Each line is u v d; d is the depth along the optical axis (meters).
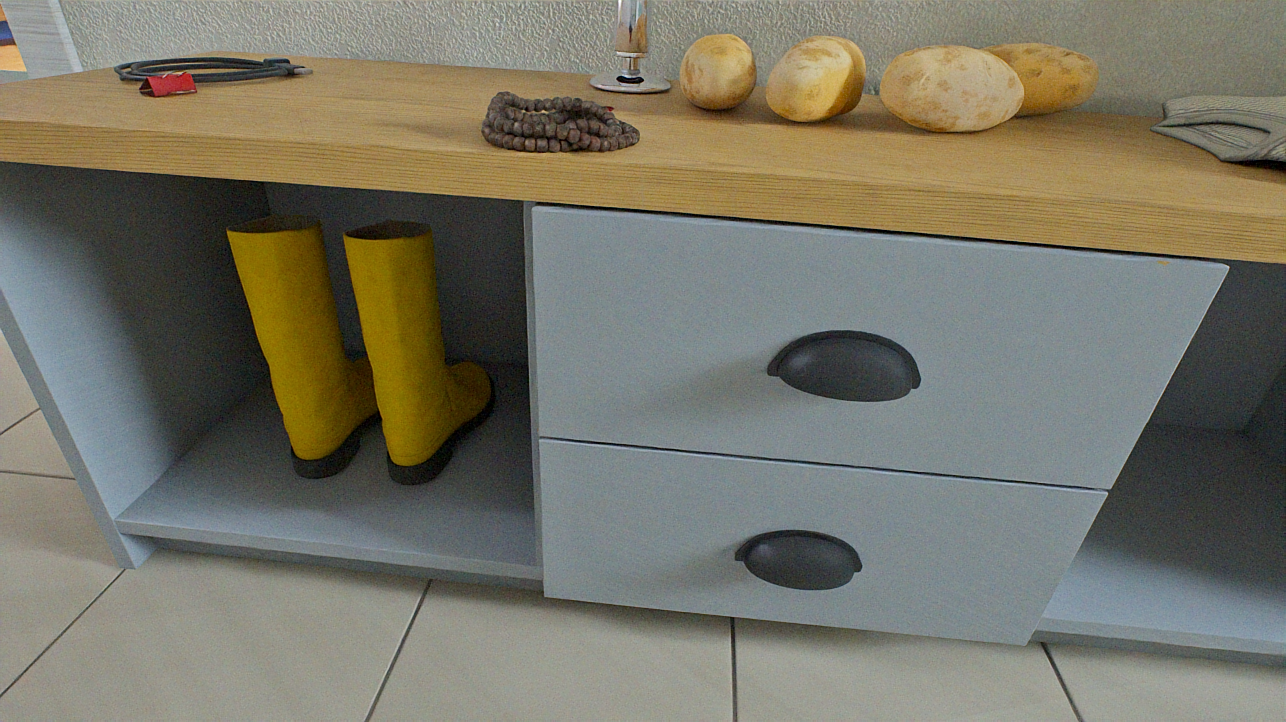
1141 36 0.681
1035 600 0.556
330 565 0.684
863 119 0.585
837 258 0.421
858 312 0.438
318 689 0.573
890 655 0.632
